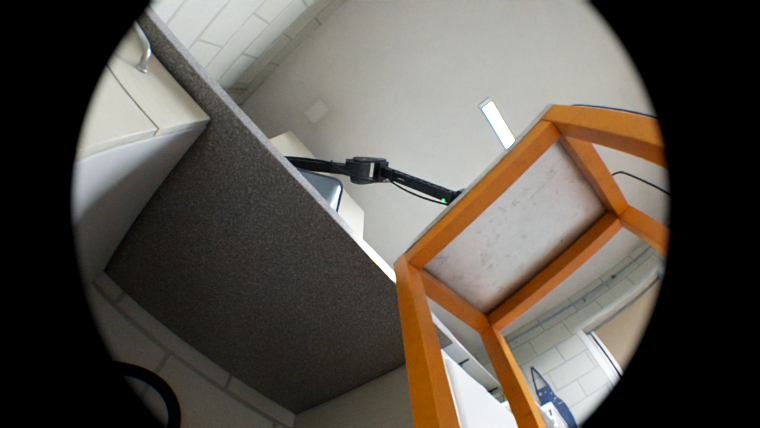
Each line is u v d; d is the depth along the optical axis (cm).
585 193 52.3
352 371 73.0
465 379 70.2
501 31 171.6
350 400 73.7
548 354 237.6
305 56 179.3
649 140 24.4
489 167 51.1
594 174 46.8
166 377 60.2
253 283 60.7
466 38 174.2
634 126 27.3
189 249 57.2
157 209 53.4
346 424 67.6
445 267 59.4
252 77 162.6
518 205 53.4
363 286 60.9
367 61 180.9
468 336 285.1
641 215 45.7
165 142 37.7
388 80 185.9
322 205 53.4
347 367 72.3
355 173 82.8
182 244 56.7
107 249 51.4
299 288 61.2
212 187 51.5
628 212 48.8
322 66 182.1
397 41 175.7
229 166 49.8
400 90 188.5
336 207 84.7
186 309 64.6
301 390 77.2
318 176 81.0
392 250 241.0
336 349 69.3
